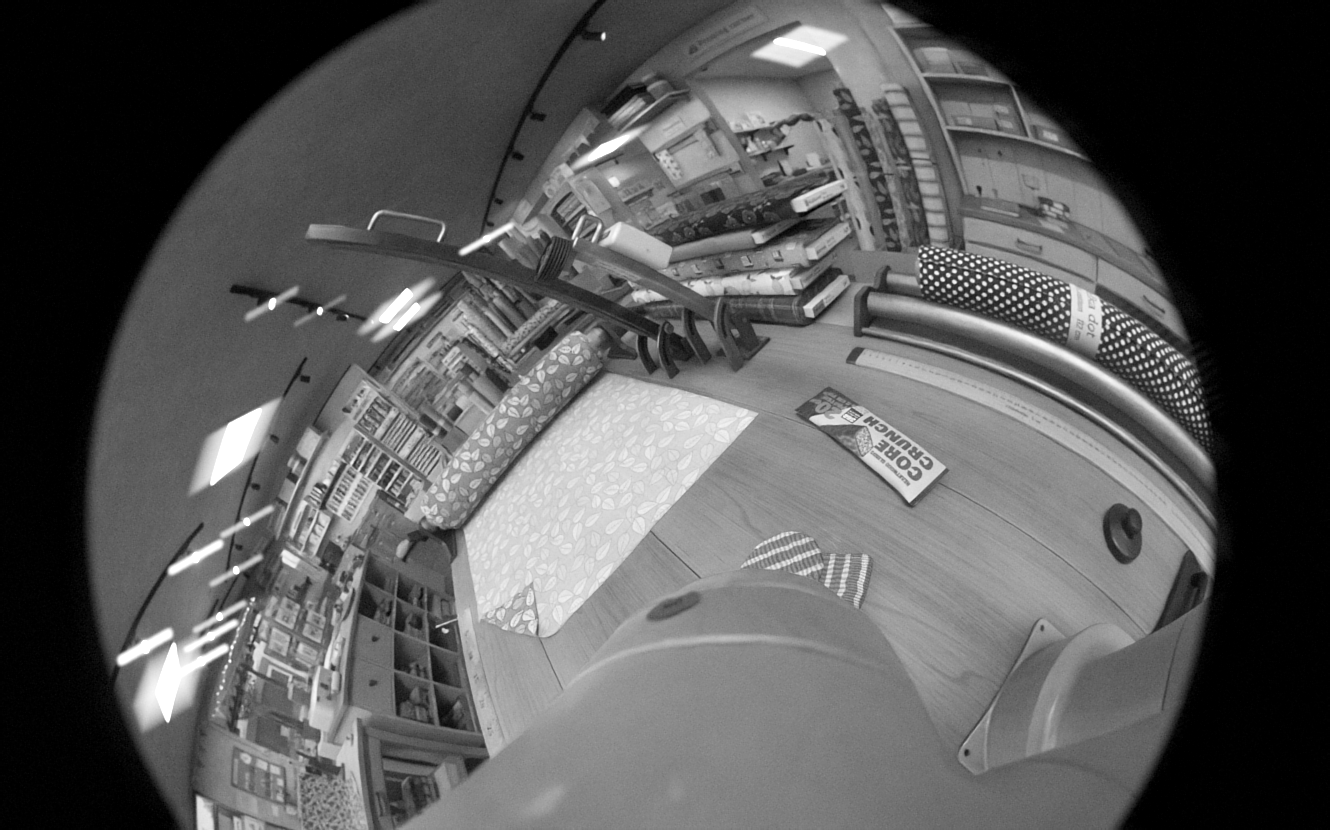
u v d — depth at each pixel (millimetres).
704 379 515
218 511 1116
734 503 355
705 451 422
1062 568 118
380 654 1266
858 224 908
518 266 361
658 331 512
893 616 208
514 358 2437
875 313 341
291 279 734
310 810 409
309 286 976
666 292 389
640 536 405
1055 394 151
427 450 3585
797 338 447
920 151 357
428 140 669
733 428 417
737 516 344
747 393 439
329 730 824
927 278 240
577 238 283
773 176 1786
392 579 1918
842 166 680
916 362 295
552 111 1117
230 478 1202
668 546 374
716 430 432
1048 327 127
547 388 658
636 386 626
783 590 54
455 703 1565
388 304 2838
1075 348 105
